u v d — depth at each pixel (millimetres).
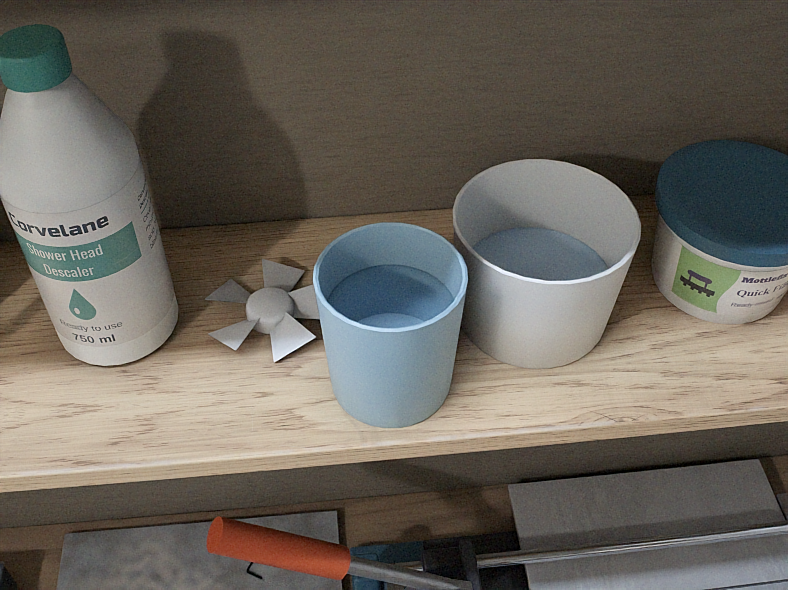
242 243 678
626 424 565
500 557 879
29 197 485
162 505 984
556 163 601
